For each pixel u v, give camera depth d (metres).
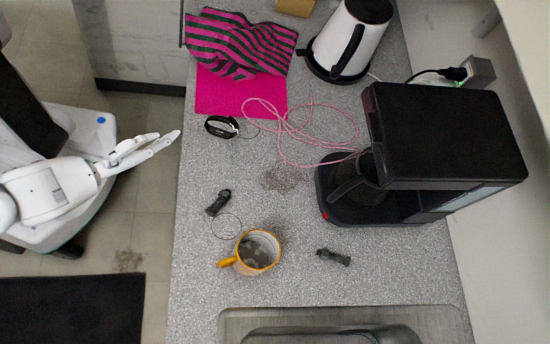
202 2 1.107
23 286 1.488
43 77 1.888
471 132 0.671
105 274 1.569
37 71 1.895
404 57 1.192
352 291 0.841
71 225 1.329
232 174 0.897
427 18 1.125
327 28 0.994
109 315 1.510
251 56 0.992
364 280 0.857
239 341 0.748
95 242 1.617
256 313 0.775
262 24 1.070
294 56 1.095
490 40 0.881
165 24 1.540
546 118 0.336
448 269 0.914
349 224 0.868
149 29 1.563
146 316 1.541
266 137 0.960
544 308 0.704
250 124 0.966
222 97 0.978
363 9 0.910
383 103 0.655
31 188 0.610
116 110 1.897
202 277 0.785
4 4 2.018
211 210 0.825
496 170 0.647
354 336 0.966
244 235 0.744
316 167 0.927
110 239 1.635
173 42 1.636
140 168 1.797
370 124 0.639
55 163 0.641
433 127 0.657
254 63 0.996
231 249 0.822
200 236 0.820
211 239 0.822
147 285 1.591
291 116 1.004
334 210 0.870
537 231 0.729
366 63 1.054
